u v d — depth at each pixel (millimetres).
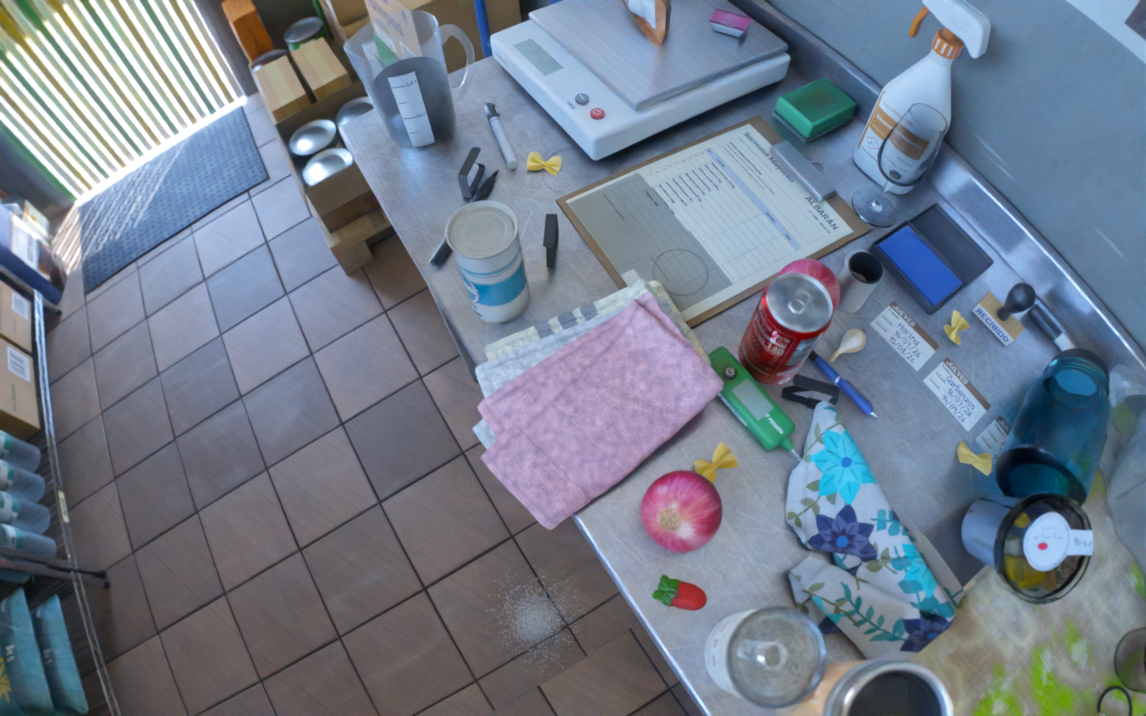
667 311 590
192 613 1350
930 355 597
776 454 562
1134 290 519
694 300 632
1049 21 458
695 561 524
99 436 1571
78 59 1607
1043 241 588
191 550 1420
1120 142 457
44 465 1535
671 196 693
